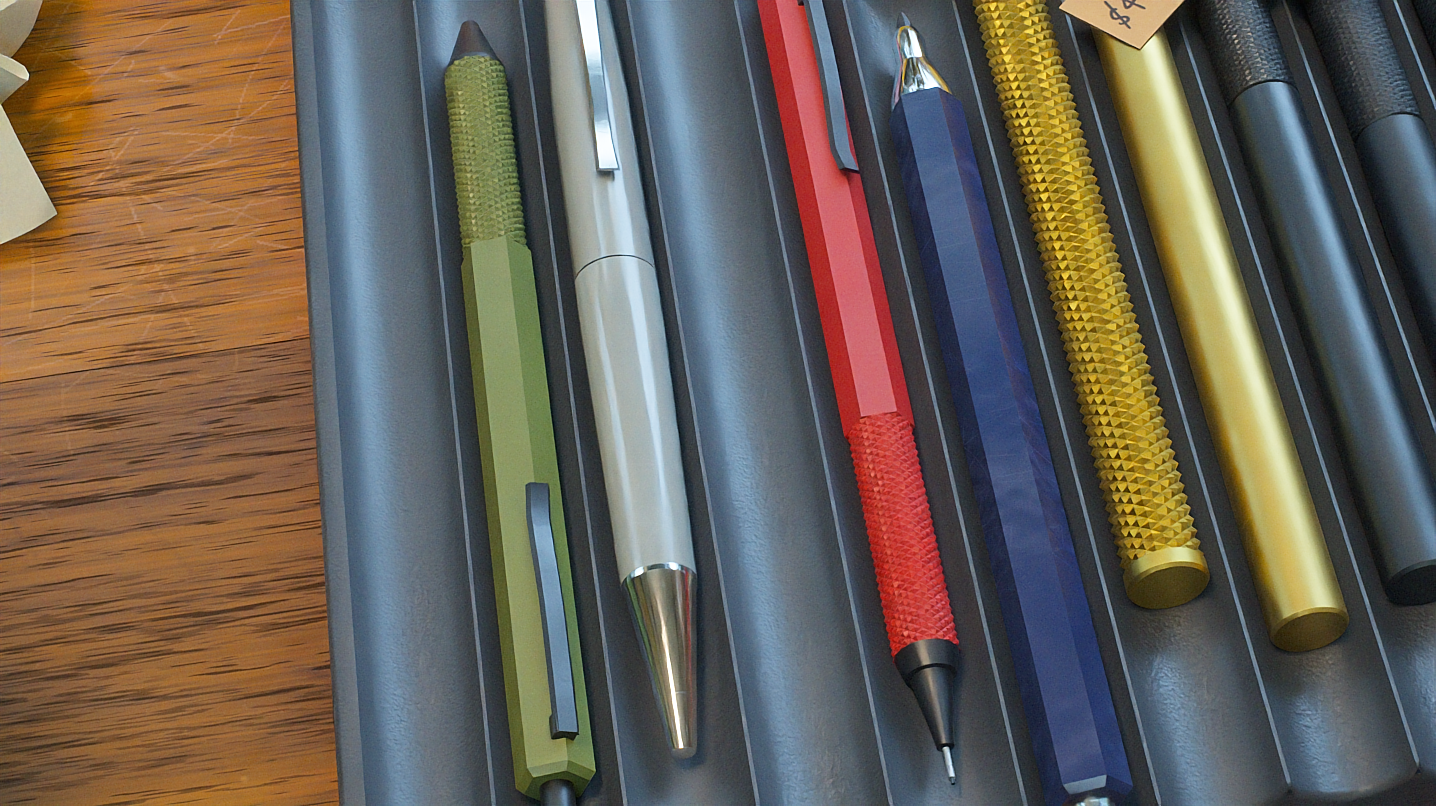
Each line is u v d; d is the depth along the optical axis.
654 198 0.387
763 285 0.380
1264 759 0.332
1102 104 0.394
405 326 0.381
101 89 0.420
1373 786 0.331
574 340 0.374
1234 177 0.383
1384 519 0.344
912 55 0.395
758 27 0.407
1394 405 0.352
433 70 0.405
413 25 0.408
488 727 0.338
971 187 0.379
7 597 0.367
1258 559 0.343
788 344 0.372
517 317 0.370
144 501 0.375
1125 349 0.360
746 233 0.386
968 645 0.344
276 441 0.380
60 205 0.407
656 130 0.395
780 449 0.365
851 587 0.347
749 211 0.388
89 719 0.356
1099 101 0.393
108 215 0.405
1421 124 0.380
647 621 0.343
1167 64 0.389
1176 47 0.398
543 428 0.362
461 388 0.370
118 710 0.356
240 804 0.347
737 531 0.357
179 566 0.369
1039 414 0.359
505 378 0.364
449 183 0.393
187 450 0.380
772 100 0.399
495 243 0.377
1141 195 0.380
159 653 0.361
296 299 0.394
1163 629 0.346
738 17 0.405
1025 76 0.388
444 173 0.393
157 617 0.364
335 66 0.408
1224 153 0.384
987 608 0.345
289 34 0.424
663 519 0.349
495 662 0.346
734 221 0.388
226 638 0.362
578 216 0.378
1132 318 0.365
